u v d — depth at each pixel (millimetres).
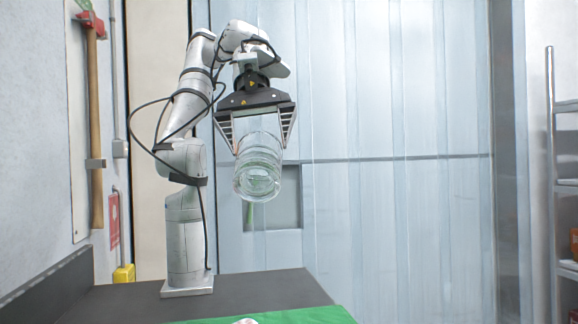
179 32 1768
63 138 1017
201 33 1115
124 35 1769
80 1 1173
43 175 892
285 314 734
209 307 784
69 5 1082
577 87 2163
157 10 1750
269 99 730
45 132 910
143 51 1740
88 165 1163
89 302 836
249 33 863
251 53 700
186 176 850
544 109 2125
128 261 1695
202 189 888
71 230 1050
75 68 1112
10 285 736
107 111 1444
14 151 767
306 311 745
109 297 863
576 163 2164
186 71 1030
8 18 762
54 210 945
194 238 869
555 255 2016
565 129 2150
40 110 888
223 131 699
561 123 2145
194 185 856
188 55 1088
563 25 2145
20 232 780
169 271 875
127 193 1721
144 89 1741
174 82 1765
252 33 867
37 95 876
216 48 995
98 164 1169
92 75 1178
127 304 816
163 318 736
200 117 1002
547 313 2133
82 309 796
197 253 873
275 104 734
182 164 862
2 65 734
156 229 1753
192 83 997
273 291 867
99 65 1363
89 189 1198
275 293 854
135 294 877
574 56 2159
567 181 1967
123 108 1701
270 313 741
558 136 2142
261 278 966
